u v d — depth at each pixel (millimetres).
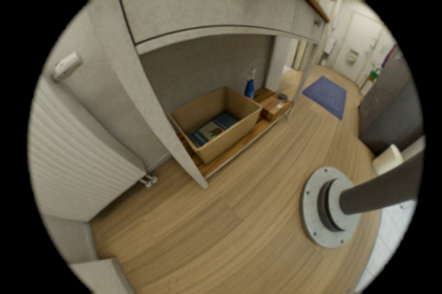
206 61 471
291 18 179
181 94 513
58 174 144
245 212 552
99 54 167
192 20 100
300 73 1652
